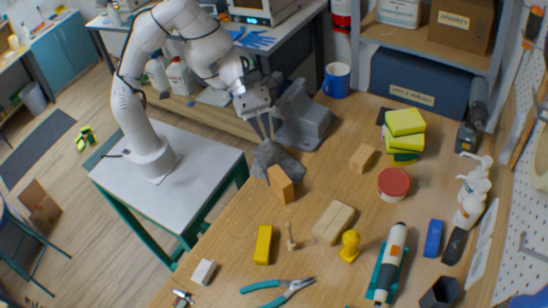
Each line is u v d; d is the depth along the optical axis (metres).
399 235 0.634
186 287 0.678
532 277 0.258
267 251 0.691
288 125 0.947
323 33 1.871
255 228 0.768
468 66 0.997
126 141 1.052
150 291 1.568
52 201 1.905
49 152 2.496
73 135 2.603
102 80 3.193
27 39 2.714
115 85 0.780
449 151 0.844
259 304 0.636
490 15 0.888
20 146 2.641
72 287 1.590
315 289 0.645
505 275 0.350
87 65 3.347
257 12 1.457
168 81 2.474
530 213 0.346
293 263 0.694
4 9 2.496
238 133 2.041
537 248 0.278
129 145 0.922
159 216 0.826
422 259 0.649
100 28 1.996
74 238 1.842
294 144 0.920
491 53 1.028
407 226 0.713
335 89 1.020
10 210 1.595
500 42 0.854
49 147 2.540
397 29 1.186
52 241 1.833
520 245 0.171
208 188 0.873
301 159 0.897
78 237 1.846
